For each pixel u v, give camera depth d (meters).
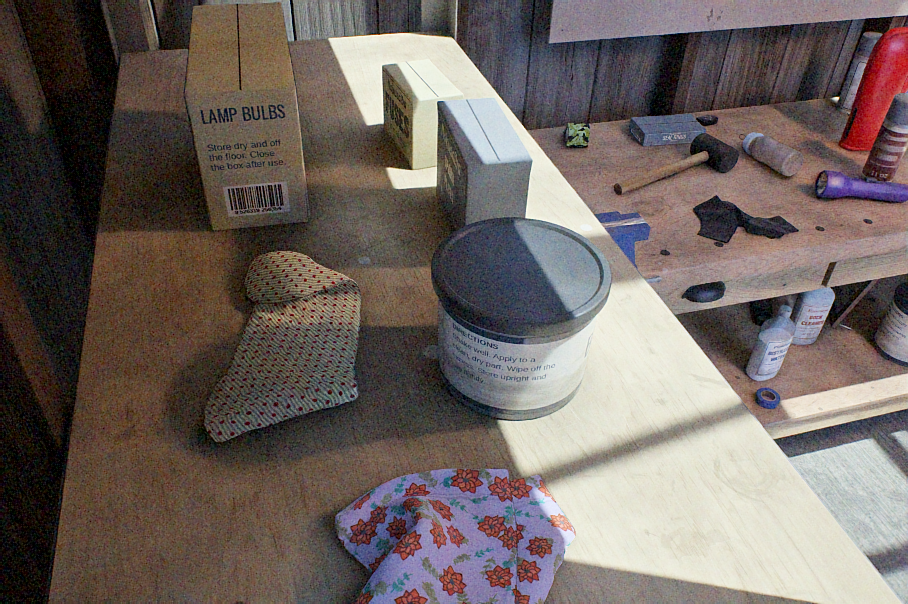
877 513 2.067
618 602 0.375
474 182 0.546
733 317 2.324
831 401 2.054
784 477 0.439
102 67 0.899
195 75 0.570
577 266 0.455
